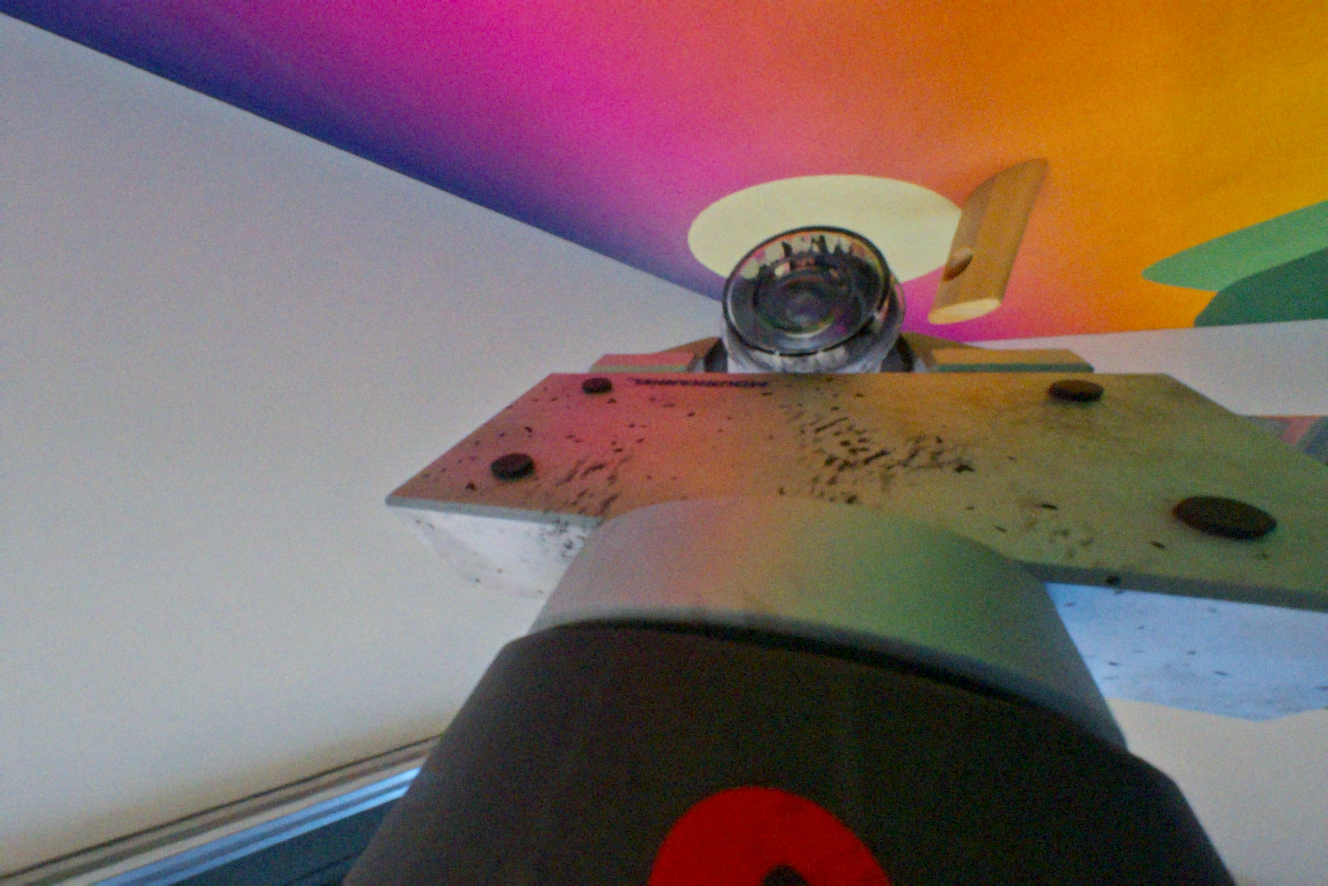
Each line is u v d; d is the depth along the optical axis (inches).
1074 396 2.47
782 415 2.71
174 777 15.04
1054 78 8.06
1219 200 10.83
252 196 12.55
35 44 9.92
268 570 15.10
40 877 13.27
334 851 54.50
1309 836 16.44
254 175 12.47
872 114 9.45
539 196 14.84
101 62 10.49
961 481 1.98
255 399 13.73
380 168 14.08
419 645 19.04
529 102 10.37
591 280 19.37
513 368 18.32
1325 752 16.29
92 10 9.23
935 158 10.58
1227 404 18.52
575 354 19.84
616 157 12.11
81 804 13.78
